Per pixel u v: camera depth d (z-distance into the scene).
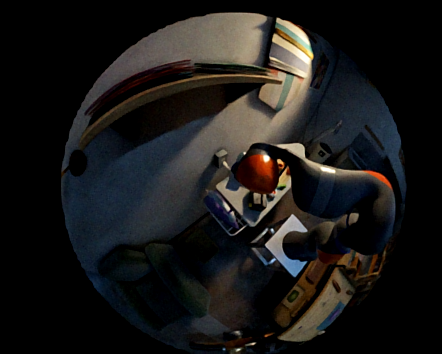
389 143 0.582
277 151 0.303
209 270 1.140
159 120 0.313
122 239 0.515
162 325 0.374
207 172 0.776
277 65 0.379
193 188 0.790
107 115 0.084
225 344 0.401
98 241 0.324
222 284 1.066
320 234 0.465
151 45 0.081
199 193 0.909
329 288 0.500
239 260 1.238
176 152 0.471
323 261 0.393
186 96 0.315
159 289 0.641
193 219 1.239
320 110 1.567
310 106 1.302
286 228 0.828
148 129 0.305
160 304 0.554
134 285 0.613
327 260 0.365
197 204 1.032
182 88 0.151
